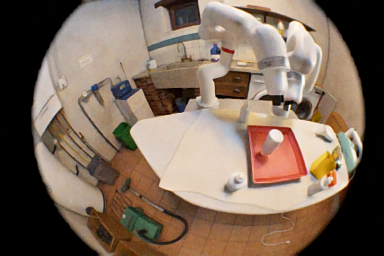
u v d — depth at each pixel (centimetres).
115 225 37.9
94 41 54.4
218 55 122.1
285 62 11.9
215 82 116.5
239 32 16.3
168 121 40.5
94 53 64.5
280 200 13.1
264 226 43.3
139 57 148.6
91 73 72.4
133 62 139.6
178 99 183.2
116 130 120.9
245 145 27.4
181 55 158.1
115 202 68.7
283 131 25.8
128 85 122.4
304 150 20.2
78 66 48.2
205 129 34.6
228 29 17.7
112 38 80.4
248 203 15.4
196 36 126.9
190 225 59.4
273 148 17.1
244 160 23.7
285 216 41.4
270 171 18.7
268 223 44.2
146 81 146.6
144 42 145.5
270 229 37.6
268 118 34.2
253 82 102.2
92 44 54.0
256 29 12.1
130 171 107.1
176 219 64.4
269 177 17.7
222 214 65.3
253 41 14.2
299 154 17.9
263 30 11.1
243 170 21.8
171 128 37.1
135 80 151.6
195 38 129.9
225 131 32.7
